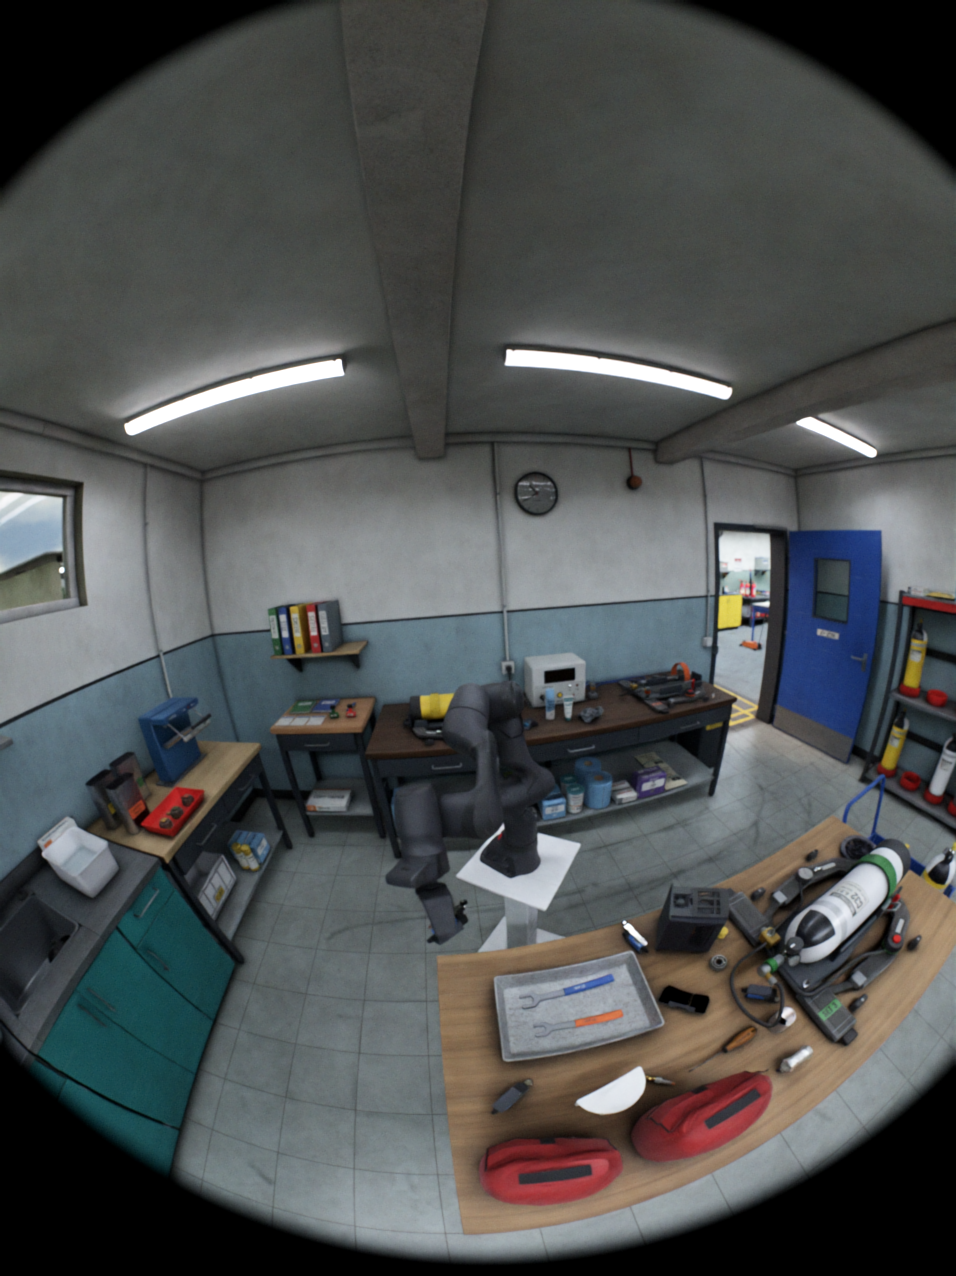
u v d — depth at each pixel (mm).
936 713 1159
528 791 1018
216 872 1301
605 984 559
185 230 308
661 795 2224
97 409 808
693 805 2258
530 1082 313
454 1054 397
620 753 2861
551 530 2555
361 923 1476
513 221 553
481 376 1499
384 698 2589
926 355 392
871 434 1383
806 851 771
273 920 1374
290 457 2194
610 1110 189
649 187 375
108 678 1216
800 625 2738
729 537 7747
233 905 1251
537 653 2681
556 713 2288
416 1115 419
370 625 2497
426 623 2545
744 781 2370
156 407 1033
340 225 495
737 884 766
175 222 267
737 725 3303
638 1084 233
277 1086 404
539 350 1234
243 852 1520
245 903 1292
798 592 2739
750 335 902
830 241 294
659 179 341
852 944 342
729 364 1167
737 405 1572
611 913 1483
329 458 2278
